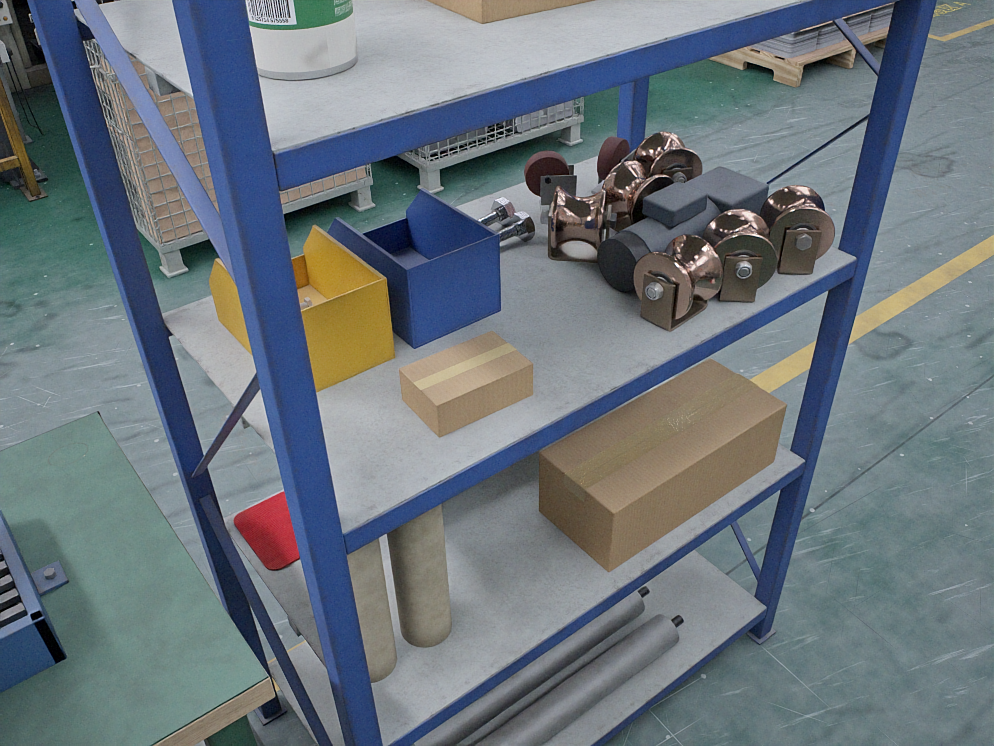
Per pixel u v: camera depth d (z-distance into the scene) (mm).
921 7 1154
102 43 861
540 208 1525
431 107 758
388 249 1406
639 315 1267
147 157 3051
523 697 1750
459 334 1239
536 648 1342
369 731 1164
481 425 1084
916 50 1196
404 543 1199
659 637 1780
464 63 840
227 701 938
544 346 1212
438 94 776
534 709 1656
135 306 1226
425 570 1235
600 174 1519
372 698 1131
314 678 1792
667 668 1795
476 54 861
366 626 1213
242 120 656
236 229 703
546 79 820
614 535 1394
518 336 1232
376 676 1285
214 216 820
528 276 1358
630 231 1284
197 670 966
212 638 1000
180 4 609
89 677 961
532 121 4000
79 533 1130
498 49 872
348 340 1132
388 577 1448
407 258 1401
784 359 2813
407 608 1290
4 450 1260
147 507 1165
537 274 1362
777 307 1298
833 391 1569
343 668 1061
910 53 1191
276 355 779
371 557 1148
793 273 1343
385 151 749
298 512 901
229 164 667
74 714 925
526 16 961
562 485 1453
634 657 1746
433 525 1196
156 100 2952
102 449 1258
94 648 991
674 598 1934
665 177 1385
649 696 1745
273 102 770
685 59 923
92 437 1279
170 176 3132
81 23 1037
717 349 1248
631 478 1419
